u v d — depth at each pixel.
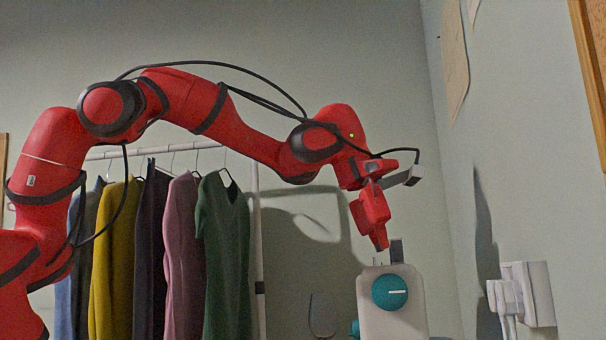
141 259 1.519
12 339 0.885
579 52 0.454
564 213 0.588
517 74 0.725
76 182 0.992
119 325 1.544
